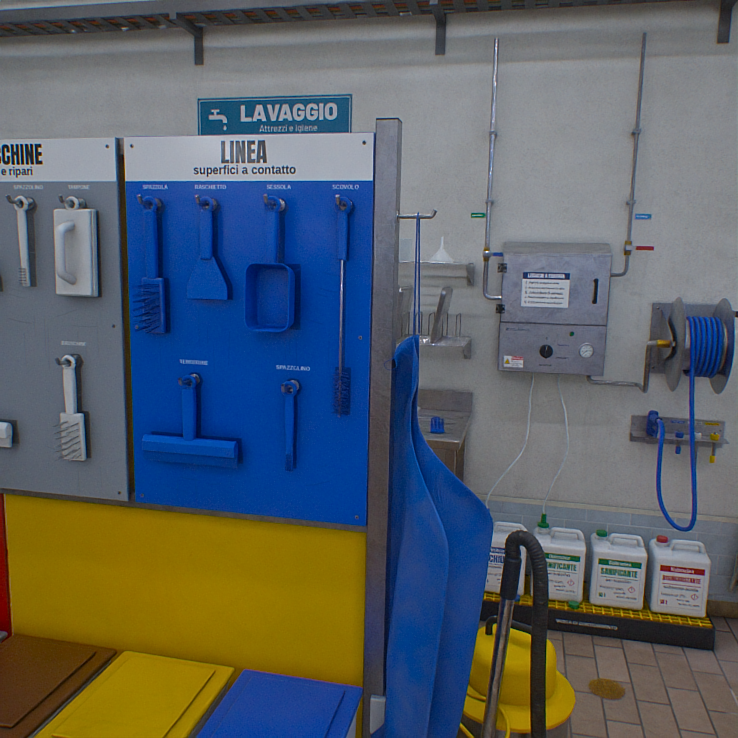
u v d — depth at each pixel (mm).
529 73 3137
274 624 1788
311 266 1572
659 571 3060
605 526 3350
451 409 3418
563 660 2891
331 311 1577
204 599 1822
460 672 1639
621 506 3326
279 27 3350
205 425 1688
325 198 1543
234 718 1516
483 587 1625
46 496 1833
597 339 3045
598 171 3133
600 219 3161
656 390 3215
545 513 3233
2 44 3680
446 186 3288
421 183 3311
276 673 1807
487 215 3198
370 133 1501
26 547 1922
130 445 1804
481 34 3157
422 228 3341
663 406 3218
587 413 3298
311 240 1564
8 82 3704
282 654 1795
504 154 3210
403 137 3298
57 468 1798
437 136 3264
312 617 1761
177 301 1657
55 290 1724
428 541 1488
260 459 1669
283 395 1632
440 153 3272
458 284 3342
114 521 1848
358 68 3297
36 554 1918
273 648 1798
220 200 1597
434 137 3267
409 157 3306
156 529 1823
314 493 1651
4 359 1785
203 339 1656
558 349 3087
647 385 2973
